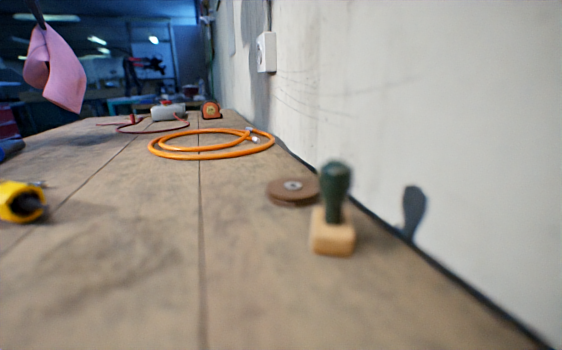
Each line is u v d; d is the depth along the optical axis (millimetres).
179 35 3883
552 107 134
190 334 147
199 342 142
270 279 187
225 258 211
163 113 975
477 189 176
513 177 155
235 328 150
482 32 162
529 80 142
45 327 155
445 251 206
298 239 232
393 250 212
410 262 198
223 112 1199
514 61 148
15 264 212
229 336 145
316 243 205
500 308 171
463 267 193
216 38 1990
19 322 159
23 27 9128
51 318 161
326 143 391
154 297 174
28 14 7078
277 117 627
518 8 143
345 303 164
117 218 279
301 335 144
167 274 195
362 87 289
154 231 252
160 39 12548
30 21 8298
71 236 248
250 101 935
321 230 209
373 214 295
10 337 150
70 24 8901
